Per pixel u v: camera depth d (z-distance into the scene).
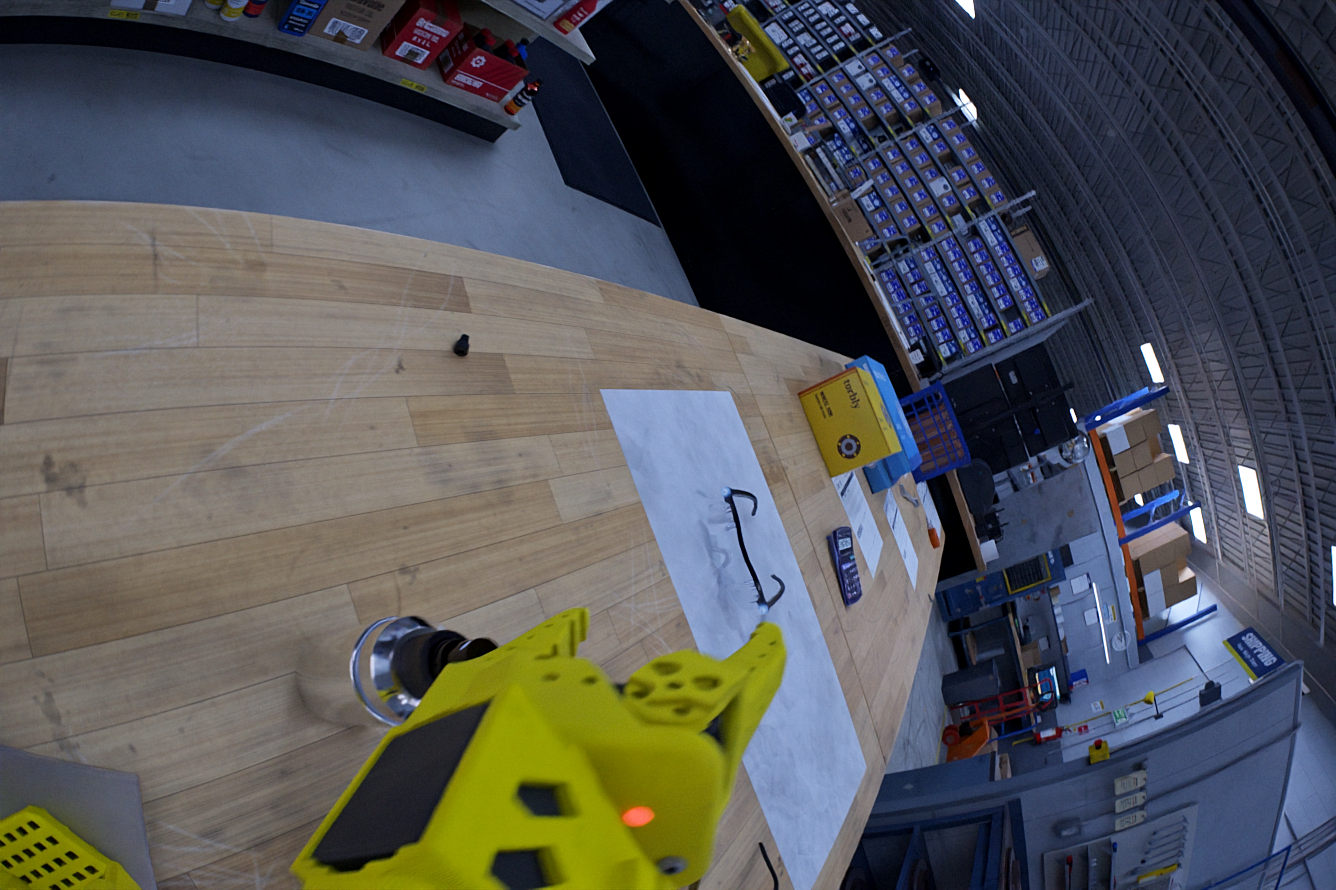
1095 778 1.429
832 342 2.708
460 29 1.436
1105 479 5.558
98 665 0.148
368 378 0.354
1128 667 4.977
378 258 0.394
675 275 3.015
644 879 0.065
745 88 2.714
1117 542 5.121
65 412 0.166
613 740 0.085
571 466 0.496
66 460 0.163
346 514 0.306
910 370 2.456
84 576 0.157
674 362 0.741
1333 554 1.724
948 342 4.480
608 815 0.076
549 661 0.110
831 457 1.121
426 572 0.338
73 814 0.095
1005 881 1.248
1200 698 3.366
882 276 4.777
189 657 0.194
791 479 0.929
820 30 4.610
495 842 0.051
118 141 0.705
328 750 0.235
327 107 1.341
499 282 0.509
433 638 0.180
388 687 0.177
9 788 0.069
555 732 0.080
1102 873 1.308
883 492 1.526
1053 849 1.499
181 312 0.243
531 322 0.527
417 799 0.053
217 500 0.238
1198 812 1.079
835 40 4.548
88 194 0.640
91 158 0.638
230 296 0.276
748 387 0.929
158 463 0.212
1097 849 1.349
